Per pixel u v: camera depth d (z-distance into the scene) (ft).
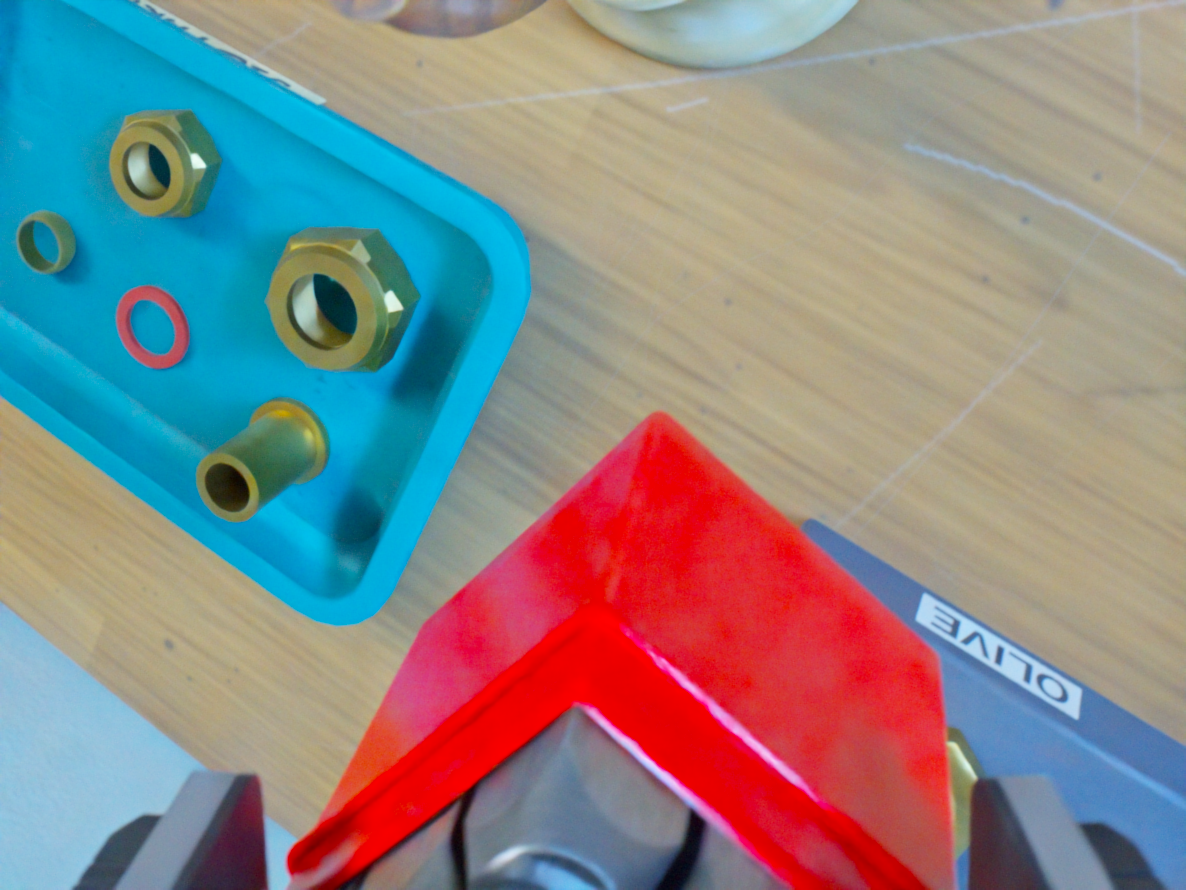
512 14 0.609
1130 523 0.908
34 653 1.528
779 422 1.035
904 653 0.555
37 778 1.386
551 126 1.085
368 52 1.157
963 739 0.923
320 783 1.357
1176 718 0.910
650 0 0.840
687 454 0.577
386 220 1.167
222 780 0.480
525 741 0.423
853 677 0.514
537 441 1.149
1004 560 0.961
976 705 0.921
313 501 1.269
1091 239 0.889
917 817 0.463
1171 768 0.878
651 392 1.086
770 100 0.990
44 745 1.425
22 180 1.376
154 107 1.270
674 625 0.468
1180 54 0.837
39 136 1.352
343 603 1.201
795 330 1.014
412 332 1.176
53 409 1.342
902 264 0.962
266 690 1.368
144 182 1.273
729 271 1.032
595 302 1.096
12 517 1.510
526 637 0.494
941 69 0.922
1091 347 0.902
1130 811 0.872
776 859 0.404
